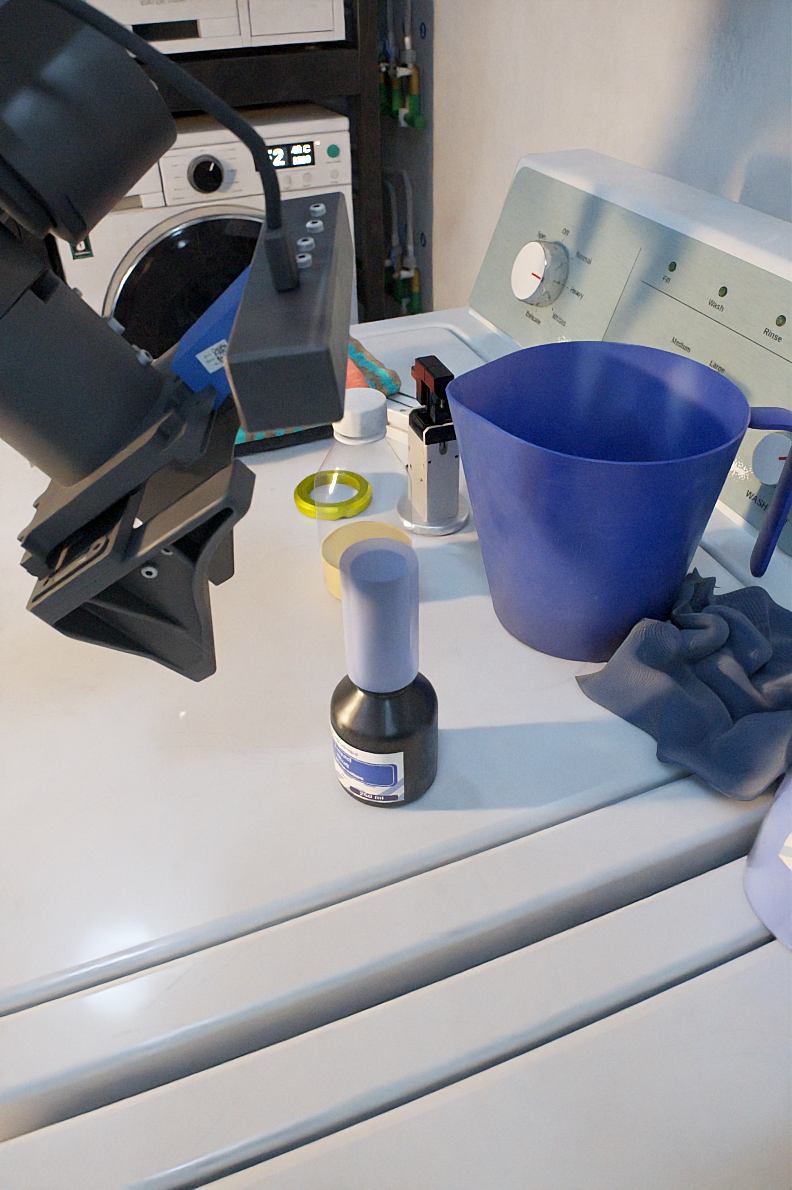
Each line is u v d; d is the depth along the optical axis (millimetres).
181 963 355
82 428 285
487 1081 315
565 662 494
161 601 329
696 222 645
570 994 340
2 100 247
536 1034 331
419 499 595
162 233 1608
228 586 557
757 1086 309
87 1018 336
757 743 411
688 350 642
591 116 1274
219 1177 301
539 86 1383
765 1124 298
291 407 240
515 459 416
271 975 350
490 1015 335
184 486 375
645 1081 313
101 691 484
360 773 399
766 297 578
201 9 1431
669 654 458
